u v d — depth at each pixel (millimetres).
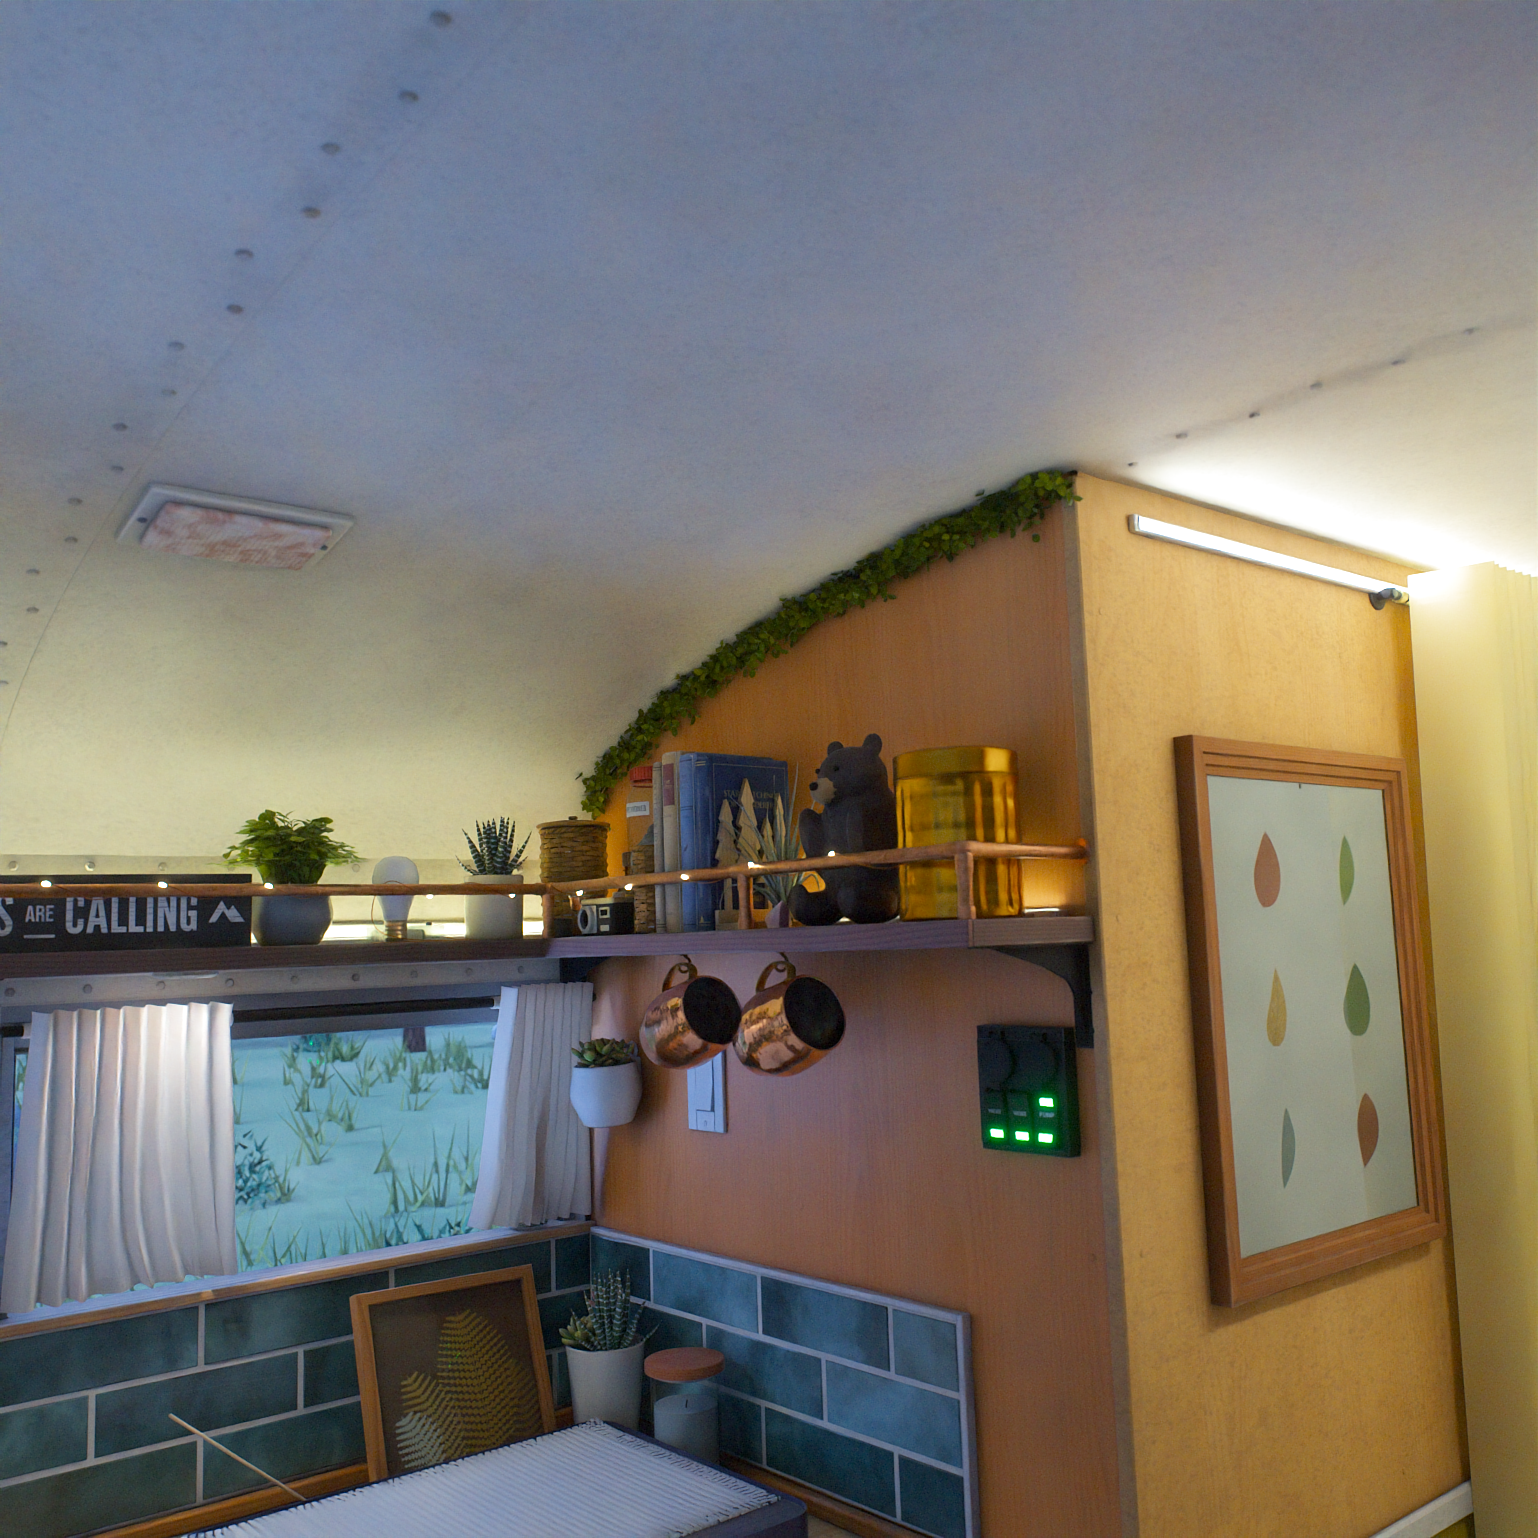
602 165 803
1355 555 1661
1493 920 1586
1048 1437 1301
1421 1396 1547
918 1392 1410
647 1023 1565
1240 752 1421
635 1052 1818
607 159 798
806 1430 1533
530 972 1874
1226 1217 1319
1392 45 715
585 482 1247
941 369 1100
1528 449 1354
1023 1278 1332
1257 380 1157
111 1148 1479
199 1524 1516
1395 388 1187
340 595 1388
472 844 1769
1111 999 1276
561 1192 1822
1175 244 925
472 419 1112
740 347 1039
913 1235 1442
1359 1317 1486
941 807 1258
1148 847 1342
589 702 1743
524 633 1548
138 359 975
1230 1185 1329
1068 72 734
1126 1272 1247
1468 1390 1578
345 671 1531
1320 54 722
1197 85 748
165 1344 1530
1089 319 1030
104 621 1338
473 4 665
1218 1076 1336
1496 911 1584
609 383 1078
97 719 1469
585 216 855
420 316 958
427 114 746
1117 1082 1268
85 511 1166
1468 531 1617
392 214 839
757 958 1653
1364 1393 1476
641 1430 1734
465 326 976
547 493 1259
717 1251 1683
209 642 1415
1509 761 1608
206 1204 1549
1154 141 802
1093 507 1346
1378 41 712
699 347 1034
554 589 1463
